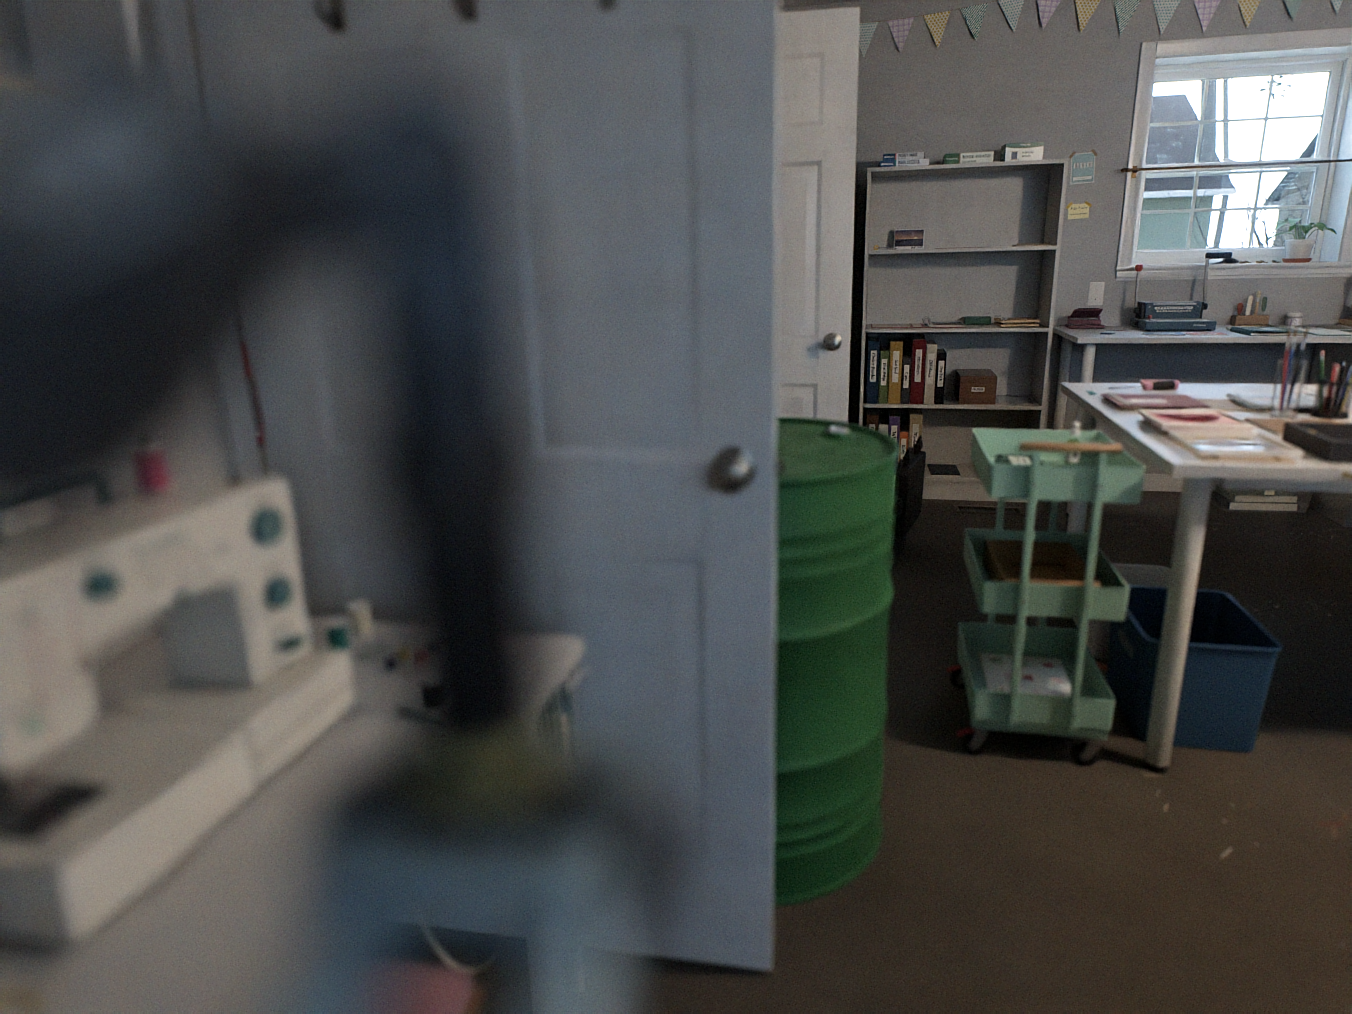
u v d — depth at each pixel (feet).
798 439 5.953
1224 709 7.087
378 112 0.438
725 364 4.124
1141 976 5.015
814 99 9.382
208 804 2.606
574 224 4.085
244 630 2.936
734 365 4.117
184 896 2.382
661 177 3.952
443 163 0.449
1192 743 7.238
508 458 0.510
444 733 0.552
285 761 2.949
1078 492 6.400
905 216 14.462
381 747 3.088
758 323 4.042
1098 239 13.948
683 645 4.601
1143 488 14.803
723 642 4.531
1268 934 5.293
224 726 2.764
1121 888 5.702
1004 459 7.443
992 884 5.768
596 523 4.479
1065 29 13.258
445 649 0.534
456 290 0.488
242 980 2.097
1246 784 6.756
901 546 12.016
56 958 2.179
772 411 4.144
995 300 14.512
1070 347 14.206
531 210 4.122
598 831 0.572
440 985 3.282
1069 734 6.971
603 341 4.216
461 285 0.488
